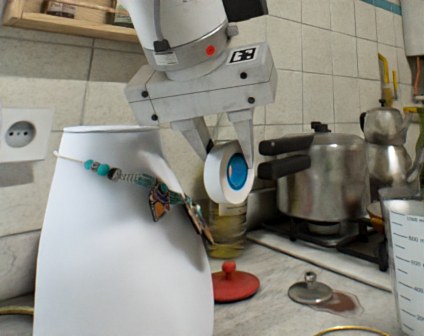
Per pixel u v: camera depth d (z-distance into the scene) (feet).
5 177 1.891
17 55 2.034
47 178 2.015
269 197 2.977
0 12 2.020
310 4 3.971
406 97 5.048
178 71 1.022
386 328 1.540
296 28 3.729
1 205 1.858
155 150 1.372
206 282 1.229
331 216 2.447
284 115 3.363
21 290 1.799
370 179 3.307
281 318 1.612
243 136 1.155
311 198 2.494
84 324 0.972
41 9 2.146
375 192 3.256
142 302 0.998
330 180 2.511
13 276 1.789
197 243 1.280
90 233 1.061
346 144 2.596
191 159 2.633
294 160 2.337
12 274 1.788
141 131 1.390
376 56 4.713
